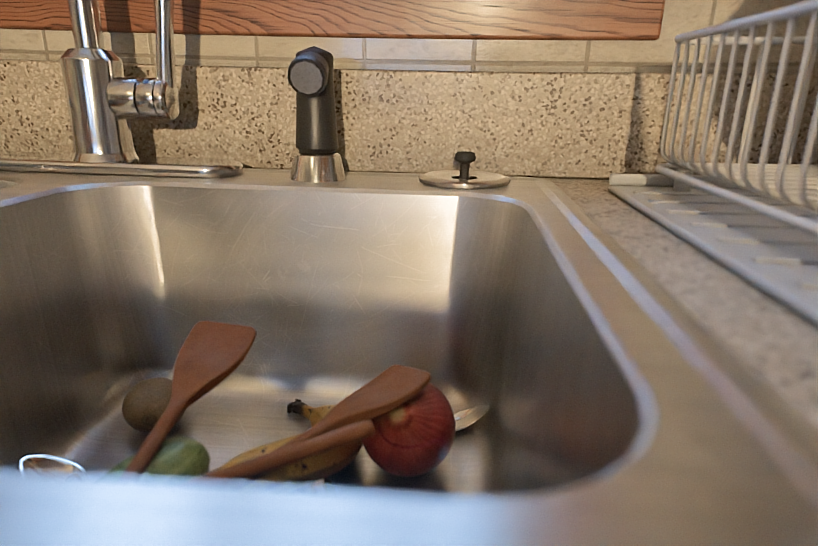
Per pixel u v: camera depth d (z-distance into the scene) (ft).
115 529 0.370
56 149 2.071
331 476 1.441
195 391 1.284
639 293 0.812
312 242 1.678
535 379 1.089
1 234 1.346
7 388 1.355
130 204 1.677
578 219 1.266
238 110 1.981
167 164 1.748
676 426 0.496
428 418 1.327
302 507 0.390
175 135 2.023
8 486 0.408
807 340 0.696
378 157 1.989
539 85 1.883
